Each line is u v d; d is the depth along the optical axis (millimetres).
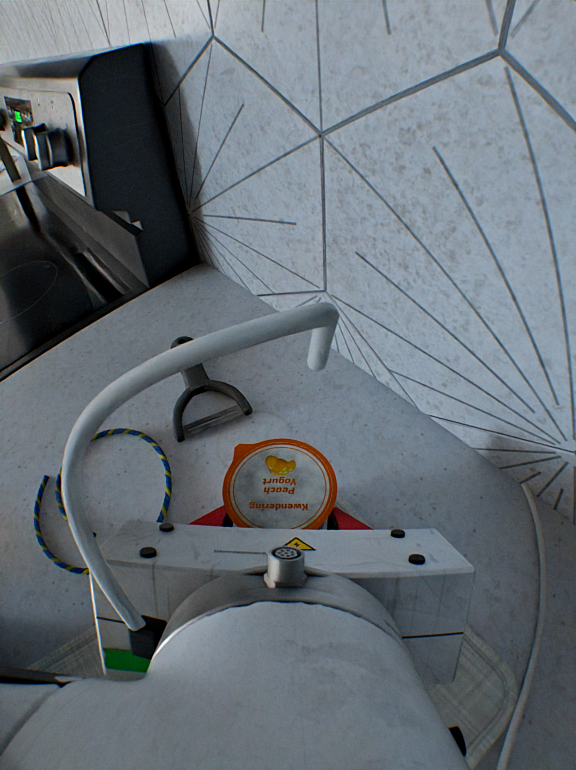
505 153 176
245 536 160
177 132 397
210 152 374
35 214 729
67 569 275
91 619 254
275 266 406
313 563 138
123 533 153
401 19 168
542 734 189
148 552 134
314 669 67
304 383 386
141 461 341
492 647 227
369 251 294
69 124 360
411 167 224
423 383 332
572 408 227
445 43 161
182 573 128
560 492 270
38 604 260
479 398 290
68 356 435
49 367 426
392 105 207
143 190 426
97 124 347
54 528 302
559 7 123
